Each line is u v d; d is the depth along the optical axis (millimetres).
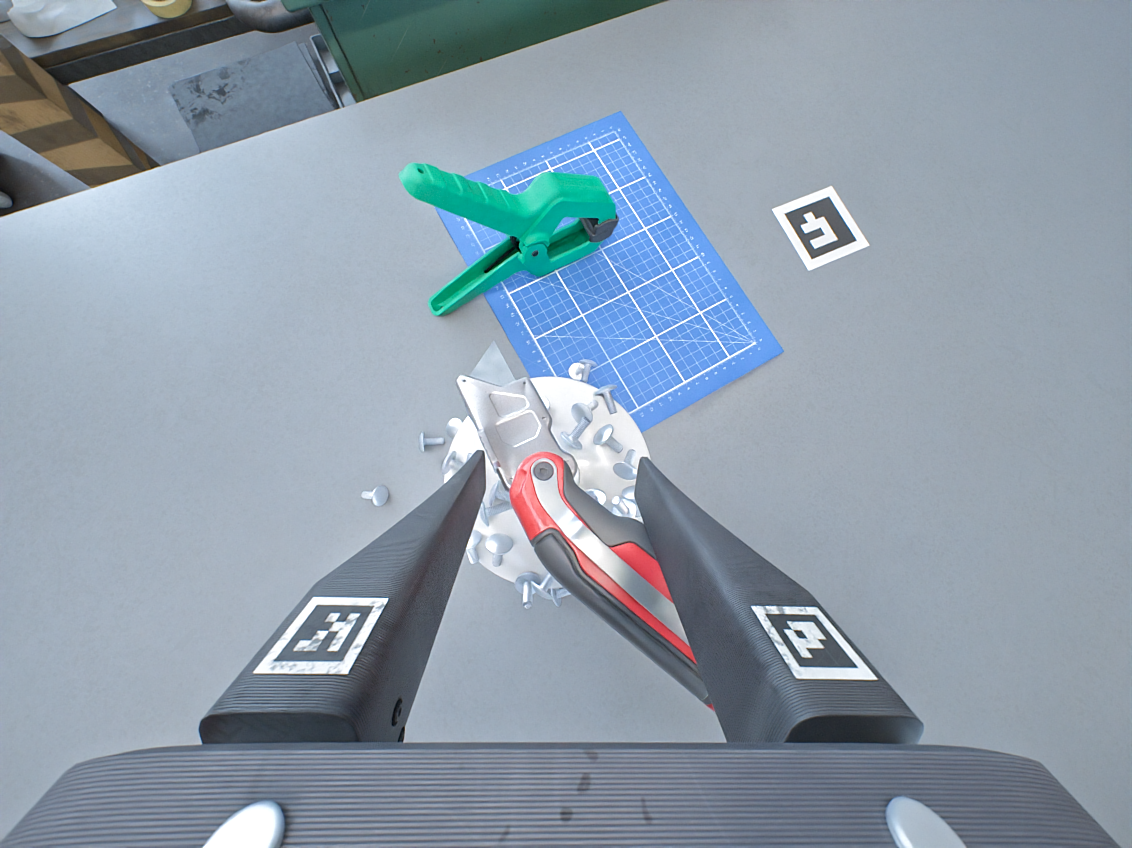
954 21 412
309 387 293
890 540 298
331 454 285
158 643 254
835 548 294
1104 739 280
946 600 292
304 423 288
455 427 275
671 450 301
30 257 300
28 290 294
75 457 274
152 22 905
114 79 1288
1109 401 334
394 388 297
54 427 277
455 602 270
